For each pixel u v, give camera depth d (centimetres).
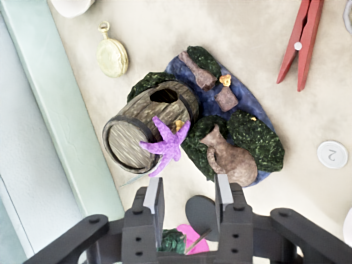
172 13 36.3
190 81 36.3
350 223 29.8
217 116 35.1
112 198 54.0
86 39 46.9
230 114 34.9
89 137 52.2
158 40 38.8
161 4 36.8
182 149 42.3
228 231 13.5
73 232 15.1
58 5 44.6
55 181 50.1
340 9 26.2
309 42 27.5
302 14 27.1
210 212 42.2
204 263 12.8
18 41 46.5
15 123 47.0
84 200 50.9
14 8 46.4
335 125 29.5
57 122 49.1
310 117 30.6
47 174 49.4
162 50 38.9
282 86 31.3
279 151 32.2
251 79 33.1
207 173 37.8
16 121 47.1
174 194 46.2
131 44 41.7
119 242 15.9
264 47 31.1
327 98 29.1
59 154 49.9
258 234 15.5
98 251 15.7
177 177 44.7
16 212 46.5
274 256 15.5
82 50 48.3
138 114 30.0
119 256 16.0
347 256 12.5
